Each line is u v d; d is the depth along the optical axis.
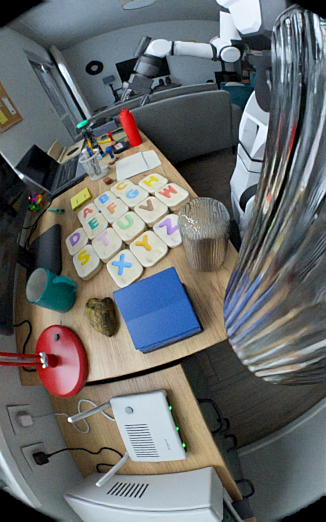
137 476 0.177
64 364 0.264
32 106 0.720
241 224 0.617
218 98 1.020
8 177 0.348
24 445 0.135
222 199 1.357
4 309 0.227
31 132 0.722
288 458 0.250
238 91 1.996
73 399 0.322
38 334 0.330
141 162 0.549
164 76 2.709
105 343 0.293
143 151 0.603
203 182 1.504
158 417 0.254
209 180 1.502
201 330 0.262
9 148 0.504
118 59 2.007
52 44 0.794
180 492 0.107
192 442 0.232
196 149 1.437
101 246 0.381
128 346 0.283
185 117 1.131
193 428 0.252
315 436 0.277
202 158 1.708
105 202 0.473
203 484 0.121
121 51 1.833
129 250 0.370
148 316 0.250
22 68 0.449
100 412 0.299
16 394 0.239
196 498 0.082
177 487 0.125
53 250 0.433
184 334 0.244
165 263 0.347
